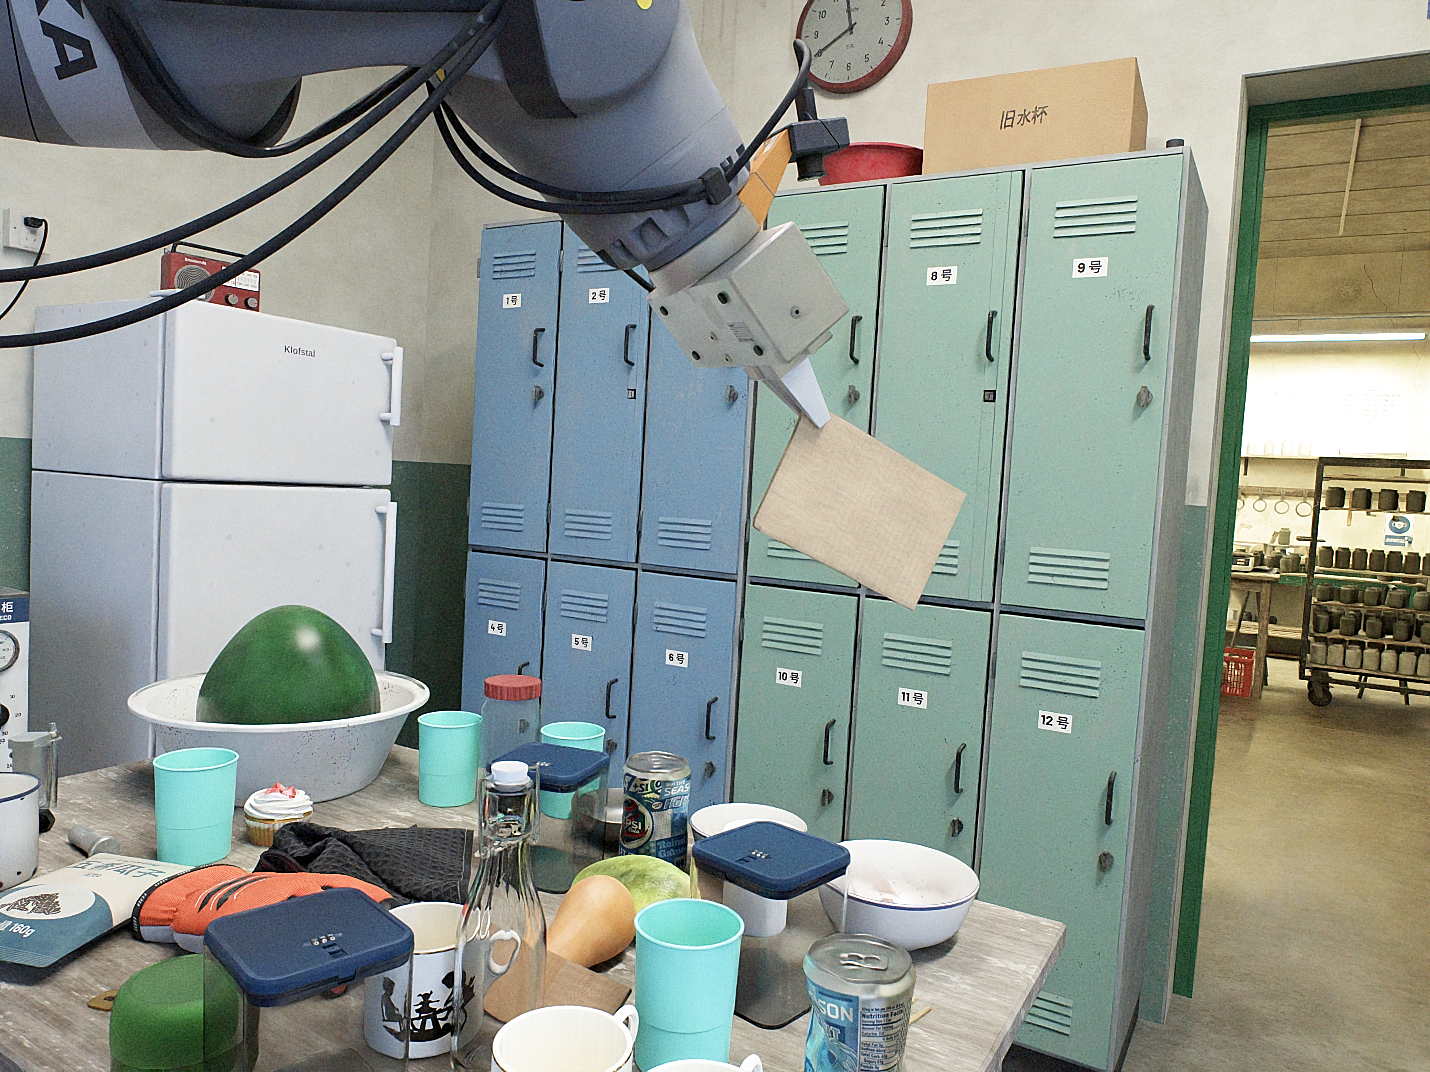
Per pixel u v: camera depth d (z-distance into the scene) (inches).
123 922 31.14
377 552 93.82
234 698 42.78
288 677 42.62
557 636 95.98
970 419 74.81
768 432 83.68
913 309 76.93
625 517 91.51
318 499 87.67
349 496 90.53
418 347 127.60
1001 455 73.70
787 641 83.15
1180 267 67.66
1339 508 226.18
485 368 100.13
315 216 14.56
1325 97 82.52
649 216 18.89
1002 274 73.35
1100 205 69.72
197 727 40.77
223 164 102.91
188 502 77.33
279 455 83.96
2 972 28.72
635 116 18.00
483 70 16.02
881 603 78.78
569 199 18.66
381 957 22.59
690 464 87.75
